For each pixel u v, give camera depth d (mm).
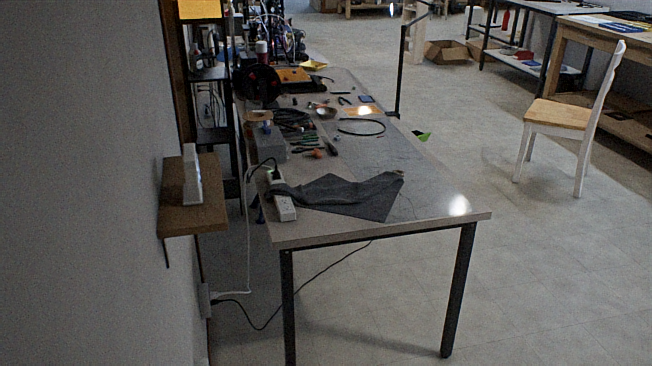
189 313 1353
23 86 328
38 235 323
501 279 2473
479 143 3940
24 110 324
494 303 2319
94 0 587
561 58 4226
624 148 3878
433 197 1720
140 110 865
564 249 2699
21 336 280
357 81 2903
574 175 3468
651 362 2020
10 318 269
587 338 2132
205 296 1771
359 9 9115
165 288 919
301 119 2268
